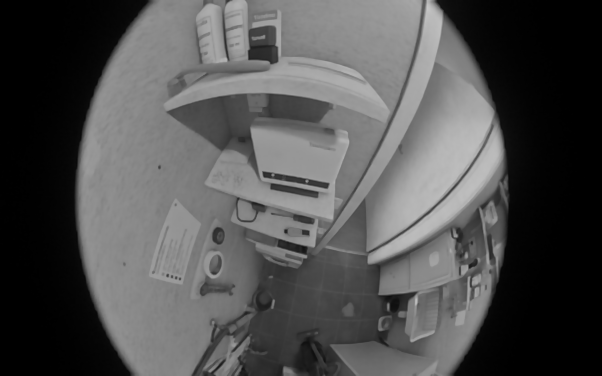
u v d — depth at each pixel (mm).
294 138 237
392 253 1049
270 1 116
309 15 141
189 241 320
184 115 222
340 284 1402
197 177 334
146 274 140
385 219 1284
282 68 146
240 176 380
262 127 230
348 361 629
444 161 450
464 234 350
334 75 144
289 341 1071
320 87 116
